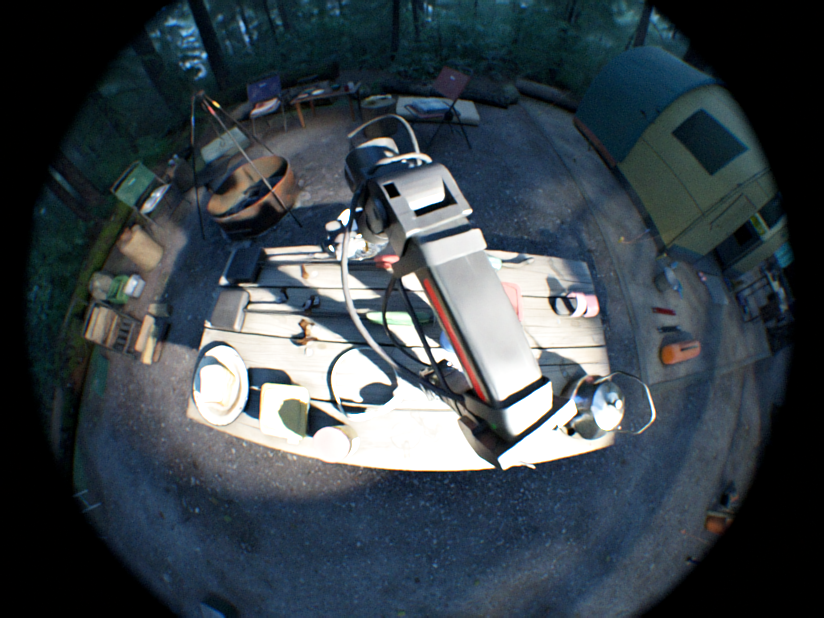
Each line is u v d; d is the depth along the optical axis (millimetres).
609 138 2144
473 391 208
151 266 1696
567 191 2008
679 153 1193
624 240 1761
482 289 179
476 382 192
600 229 1795
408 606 713
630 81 1453
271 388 546
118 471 847
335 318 665
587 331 649
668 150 1319
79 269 1828
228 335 659
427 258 176
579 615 503
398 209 173
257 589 680
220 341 650
